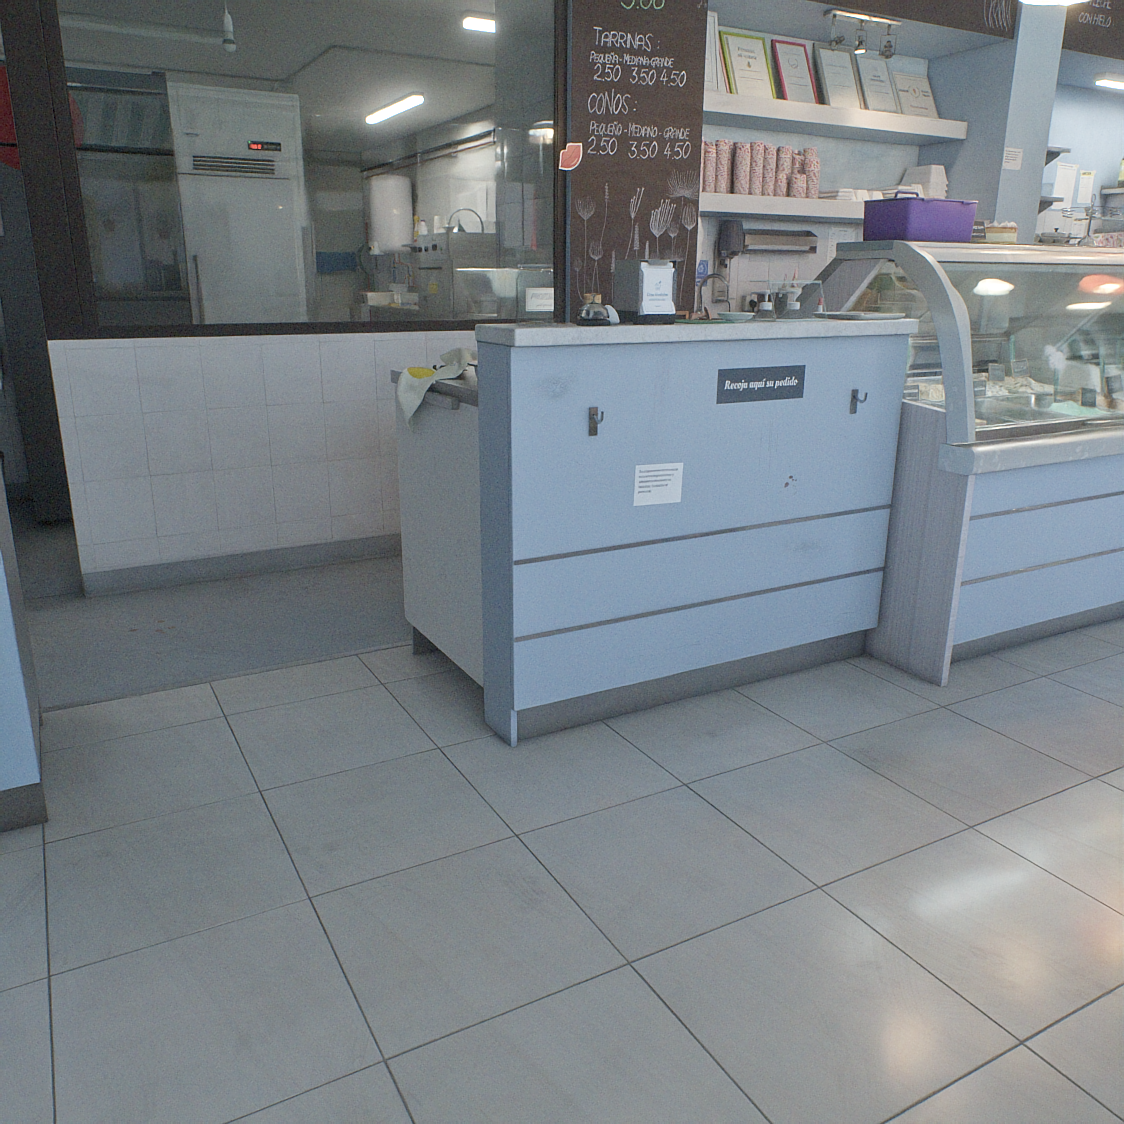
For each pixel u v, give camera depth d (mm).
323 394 3789
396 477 4030
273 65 6599
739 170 4804
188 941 1714
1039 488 2839
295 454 3796
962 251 2809
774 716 2611
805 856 1977
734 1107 1377
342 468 3905
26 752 2023
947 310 2604
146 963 1659
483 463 2339
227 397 3614
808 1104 1382
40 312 4267
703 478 2484
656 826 2083
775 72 5103
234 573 3798
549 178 4221
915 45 5253
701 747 2435
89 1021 1529
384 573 3856
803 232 5461
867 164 5572
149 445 3523
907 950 1701
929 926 1765
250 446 3702
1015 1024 1533
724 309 5333
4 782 2017
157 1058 1457
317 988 1602
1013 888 1876
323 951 1691
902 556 2865
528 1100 1387
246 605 3472
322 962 1663
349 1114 1362
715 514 2535
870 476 2787
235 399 3630
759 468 2569
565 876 1906
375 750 2411
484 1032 1512
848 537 2808
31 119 3123
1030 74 5201
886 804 2175
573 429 2253
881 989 1607
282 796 2196
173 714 2604
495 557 2352
